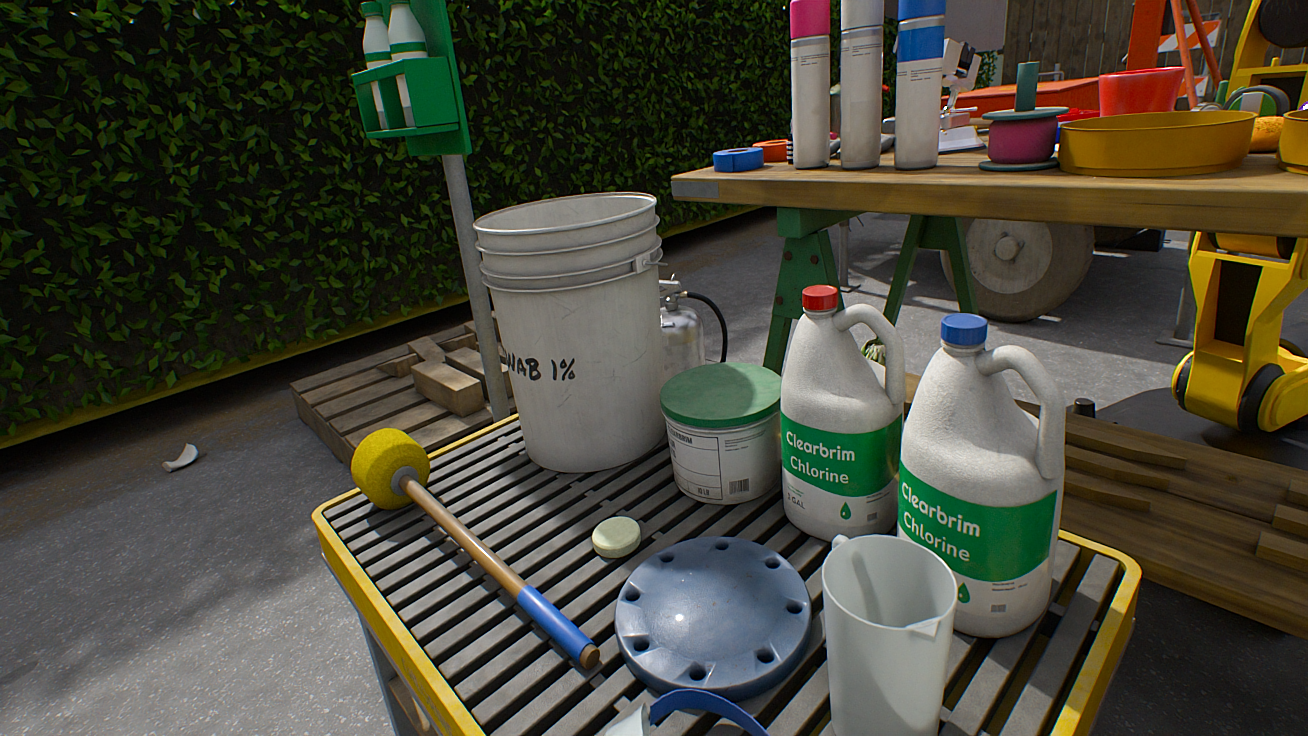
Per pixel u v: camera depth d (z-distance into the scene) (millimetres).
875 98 1014
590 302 934
